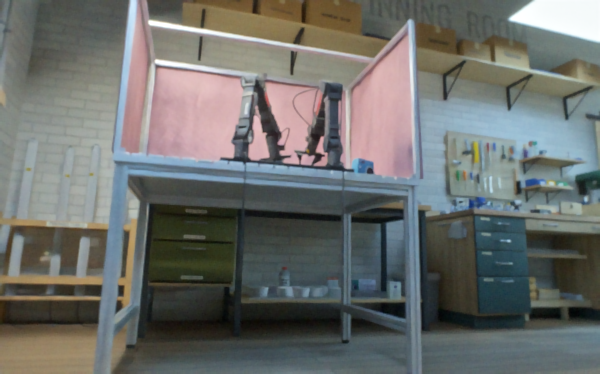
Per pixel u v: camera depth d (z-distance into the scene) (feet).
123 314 5.408
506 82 13.669
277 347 7.010
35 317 8.860
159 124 7.534
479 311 9.513
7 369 5.138
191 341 7.293
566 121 14.579
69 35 10.095
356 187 5.466
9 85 8.769
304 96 8.394
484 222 9.980
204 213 8.097
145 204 7.002
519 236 10.221
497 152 13.256
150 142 7.415
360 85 8.203
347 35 11.142
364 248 11.417
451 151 12.722
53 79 9.810
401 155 6.328
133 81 5.846
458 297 10.253
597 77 13.924
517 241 10.175
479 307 9.526
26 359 5.654
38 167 9.387
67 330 7.937
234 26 10.851
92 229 9.274
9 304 8.048
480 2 14.358
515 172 13.217
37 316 8.874
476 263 9.740
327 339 7.869
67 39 10.065
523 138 13.837
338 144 5.546
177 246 7.840
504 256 9.981
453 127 13.046
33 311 8.868
